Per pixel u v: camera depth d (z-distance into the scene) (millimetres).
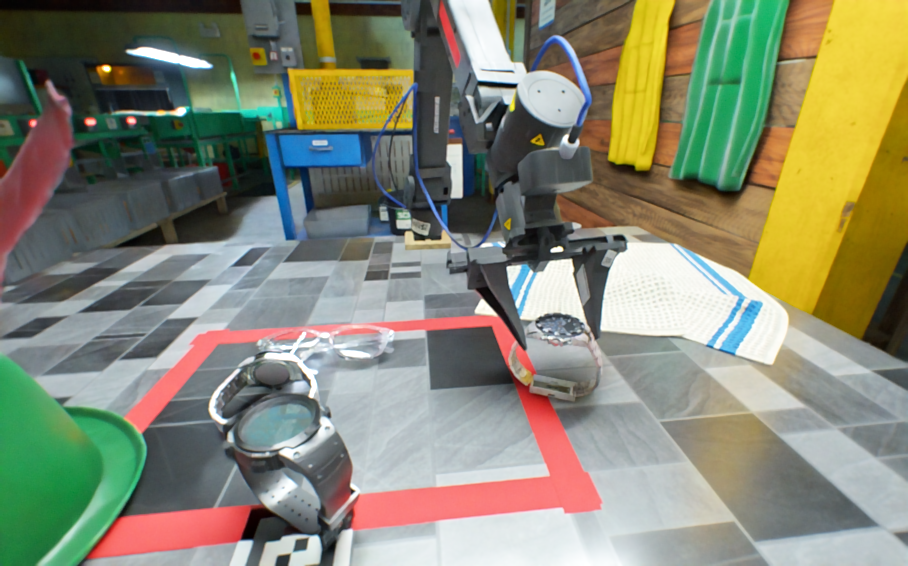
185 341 456
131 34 6434
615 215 1894
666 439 313
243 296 566
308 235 2362
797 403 350
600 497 267
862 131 779
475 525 250
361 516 256
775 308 508
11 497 220
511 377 388
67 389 378
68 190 2783
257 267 672
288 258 713
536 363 409
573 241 376
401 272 645
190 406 354
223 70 6786
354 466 292
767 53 993
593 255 346
